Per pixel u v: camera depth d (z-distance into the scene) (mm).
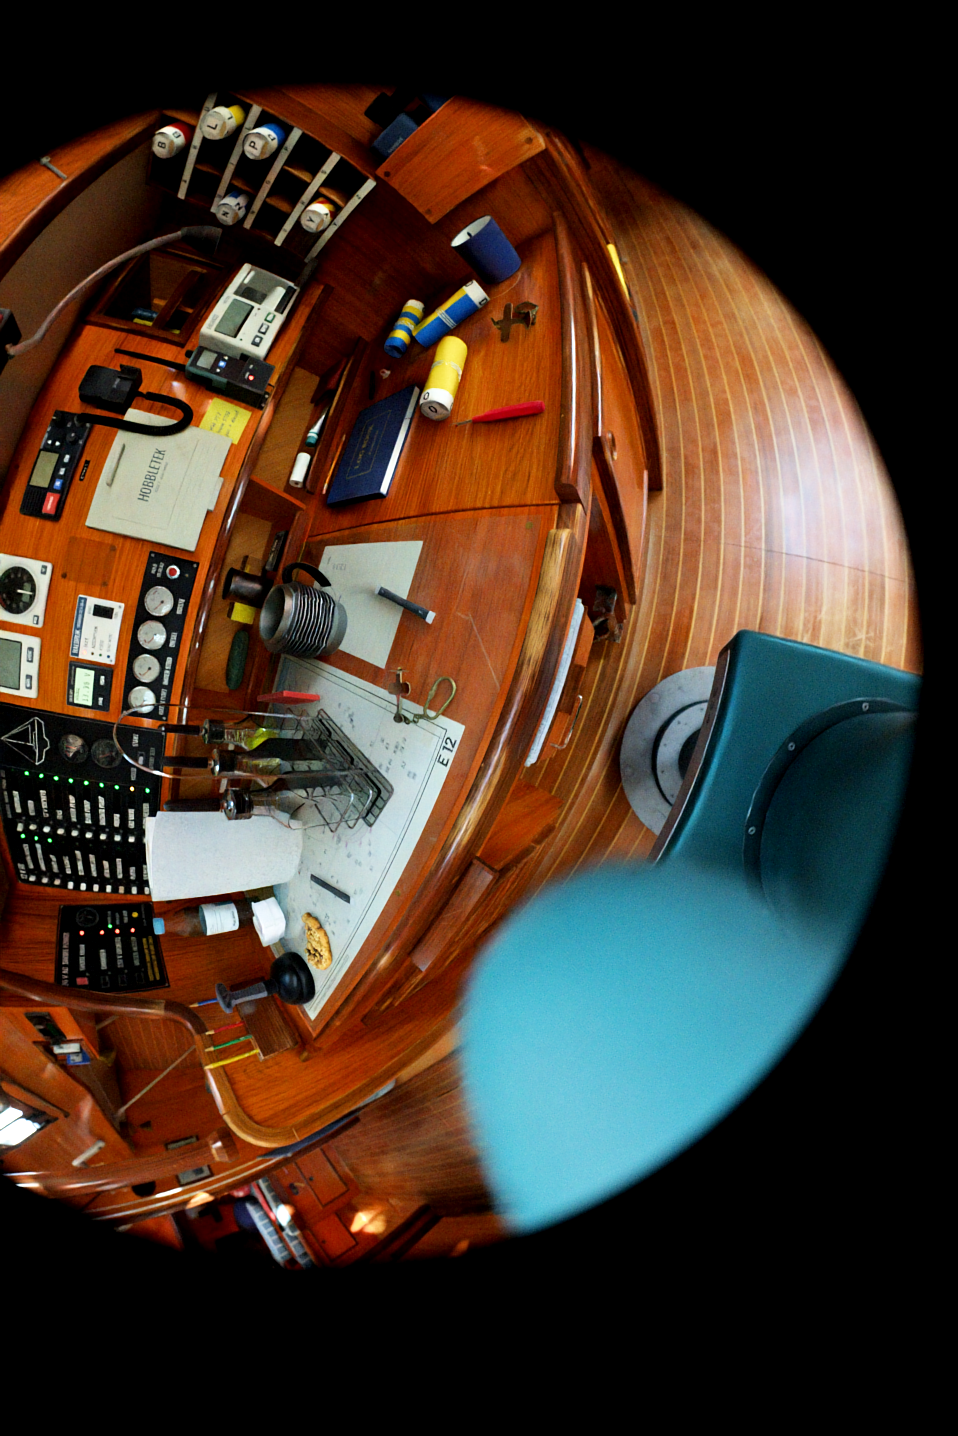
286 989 350
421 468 354
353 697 409
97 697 444
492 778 216
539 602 202
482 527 275
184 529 425
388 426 397
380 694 369
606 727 705
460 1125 502
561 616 208
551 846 765
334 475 547
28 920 374
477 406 280
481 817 224
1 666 350
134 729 490
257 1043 321
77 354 265
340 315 461
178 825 398
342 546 484
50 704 414
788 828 51
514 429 241
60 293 159
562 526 207
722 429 347
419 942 269
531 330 205
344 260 307
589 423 184
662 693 554
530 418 225
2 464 266
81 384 274
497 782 218
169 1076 914
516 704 209
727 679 119
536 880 770
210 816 424
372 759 363
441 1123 561
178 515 414
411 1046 361
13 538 322
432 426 342
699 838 113
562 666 469
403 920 250
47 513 329
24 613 351
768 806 77
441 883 232
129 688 471
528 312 190
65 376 273
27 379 220
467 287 232
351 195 153
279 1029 358
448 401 291
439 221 186
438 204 136
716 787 112
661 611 593
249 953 540
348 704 415
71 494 349
